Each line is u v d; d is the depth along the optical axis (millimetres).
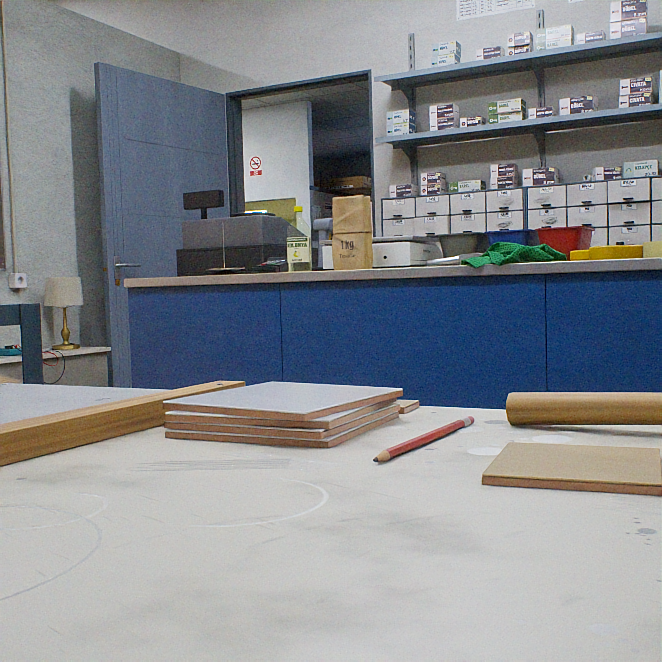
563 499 444
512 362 2142
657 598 303
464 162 4360
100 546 385
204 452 603
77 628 291
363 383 2346
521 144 4215
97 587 332
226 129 5044
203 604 310
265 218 2707
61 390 920
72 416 641
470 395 2200
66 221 4311
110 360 4287
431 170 4448
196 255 2795
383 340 2309
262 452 597
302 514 430
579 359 2062
